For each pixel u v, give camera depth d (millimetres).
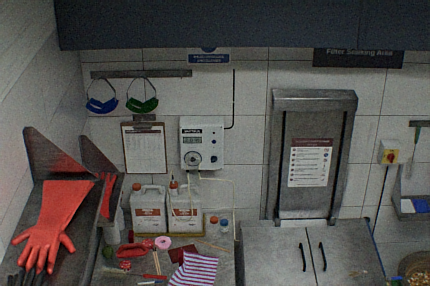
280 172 2724
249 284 2427
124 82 2547
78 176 1824
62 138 2179
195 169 2701
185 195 2734
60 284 1413
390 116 2640
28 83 1751
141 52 2462
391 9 2006
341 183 2715
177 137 2715
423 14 2012
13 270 1453
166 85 2556
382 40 2080
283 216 2835
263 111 2631
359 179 2856
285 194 2754
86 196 1752
